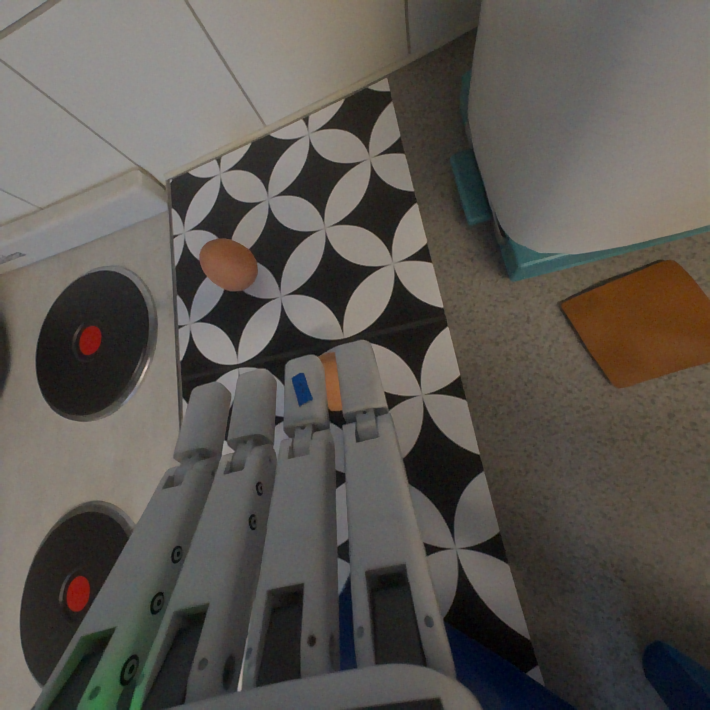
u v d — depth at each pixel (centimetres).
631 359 19.4
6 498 38.2
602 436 19.7
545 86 12.1
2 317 44.3
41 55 25.0
